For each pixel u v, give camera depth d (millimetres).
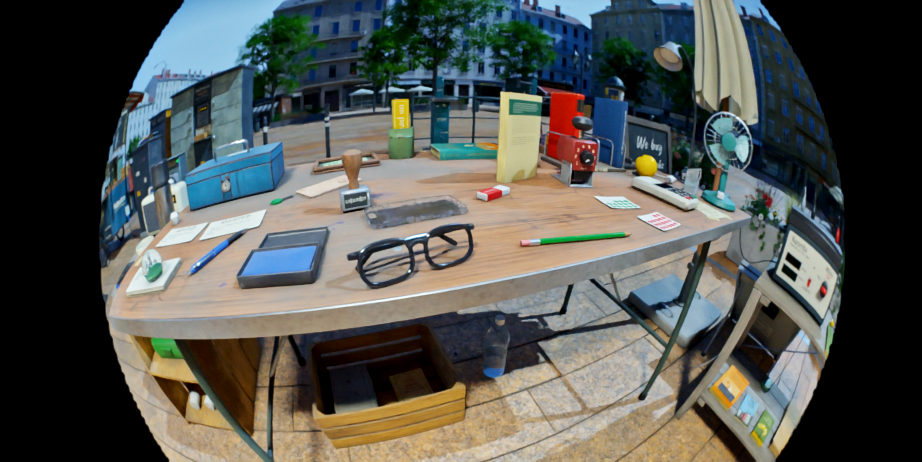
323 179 609
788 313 383
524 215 443
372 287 270
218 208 456
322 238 347
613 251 351
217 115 2911
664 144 1858
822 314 251
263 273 249
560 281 324
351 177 413
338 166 666
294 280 257
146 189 1610
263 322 218
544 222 423
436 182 581
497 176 598
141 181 1517
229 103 2941
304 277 259
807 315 331
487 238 370
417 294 266
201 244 316
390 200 483
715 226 465
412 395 916
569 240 365
